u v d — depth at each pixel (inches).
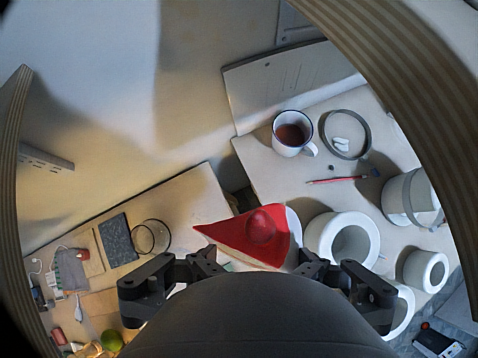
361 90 19.81
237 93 11.47
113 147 10.18
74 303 13.64
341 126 18.32
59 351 10.06
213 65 8.94
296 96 15.54
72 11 3.08
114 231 16.76
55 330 11.39
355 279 3.41
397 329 8.71
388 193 14.96
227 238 5.70
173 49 6.87
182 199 18.40
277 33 8.54
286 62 10.68
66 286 13.69
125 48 5.53
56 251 15.43
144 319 2.23
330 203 16.08
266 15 7.33
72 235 16.50
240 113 13.93
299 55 10.52
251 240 5.11
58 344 10.45
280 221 6.05
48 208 10.57
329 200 16.16
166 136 12.53
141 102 8.54
